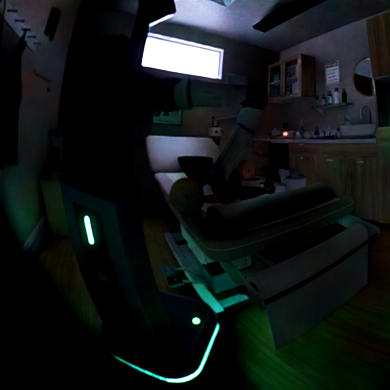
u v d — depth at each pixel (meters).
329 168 2.264
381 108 2.084
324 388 0.269
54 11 0.911
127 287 0.263
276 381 0.293
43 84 0.947
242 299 0.752
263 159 3.050
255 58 3.660
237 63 3.384
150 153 1.414
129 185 0.410
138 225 0.386
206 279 0.841
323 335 0.583
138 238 0.368
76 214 0.287
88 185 0.331
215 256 0.465
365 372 0.339
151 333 0.224
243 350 0.441
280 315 0.419
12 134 0.400
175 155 1.552
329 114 3.096
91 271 0.244
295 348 0.493
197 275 0.842
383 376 0.304
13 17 0.395
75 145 0.348
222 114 3.042
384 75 1.994
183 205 0.651
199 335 0.352
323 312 0.528
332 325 0.652
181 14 2.471
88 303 0.303
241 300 0.743
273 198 0.753
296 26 3.102
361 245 0.705
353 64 2.952
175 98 0.588
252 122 0.669
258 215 0.647
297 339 0.553
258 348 0.469
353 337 0.558
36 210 0.540
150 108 0.587
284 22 2.964
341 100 2.996
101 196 0.320
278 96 3.422
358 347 0.490
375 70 2.063
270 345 0.499
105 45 0.421
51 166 0.942
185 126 2.594
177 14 2.455
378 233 0.796
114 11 2.022
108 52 0.418
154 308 0.291
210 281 0.802
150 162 1.321
